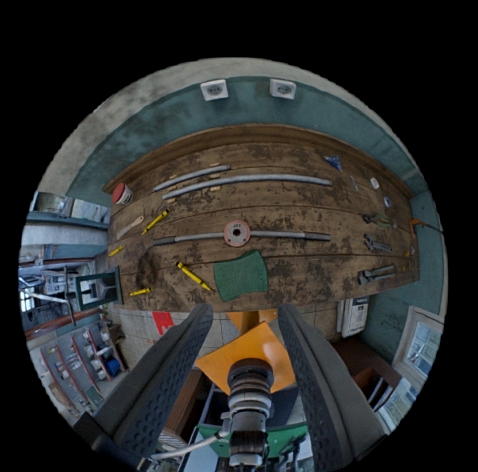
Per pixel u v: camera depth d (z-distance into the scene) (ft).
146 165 1.092
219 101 0.454
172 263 1.326
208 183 1.125
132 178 1.217
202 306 0.293
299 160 1.017
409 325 1.066
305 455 1.933
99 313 5.161
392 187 0.691
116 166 0.872
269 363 1.389
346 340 3.315
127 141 0.587
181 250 1.298
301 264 1.171
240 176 1.076
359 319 2.890
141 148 0.815
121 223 1.375
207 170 1.105
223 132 0.867
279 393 3.581
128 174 1.092
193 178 1.194
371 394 1.380
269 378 1.255
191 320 0.231
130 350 5.211
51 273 2.542
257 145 1.052
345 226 1.048
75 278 0.746
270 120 0.704
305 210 1.101
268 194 1.130
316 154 0.959
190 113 0.557
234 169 1.133
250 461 0.283
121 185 1.064
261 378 1.142
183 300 1.356
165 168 1.212
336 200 1.024
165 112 0.440
